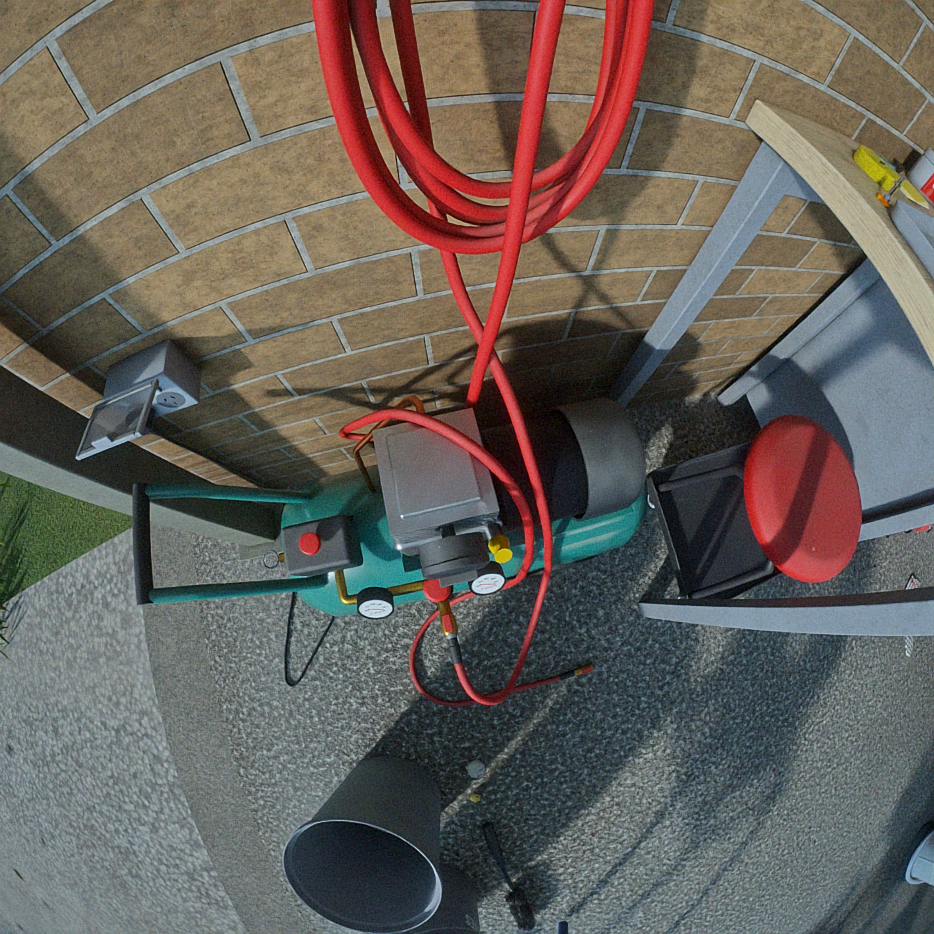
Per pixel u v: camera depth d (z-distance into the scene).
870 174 0.209
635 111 0.270
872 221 0.187
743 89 0.231
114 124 0.149
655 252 0.484
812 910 0.508
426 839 0.517
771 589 0.947
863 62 0.150
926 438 0.466
